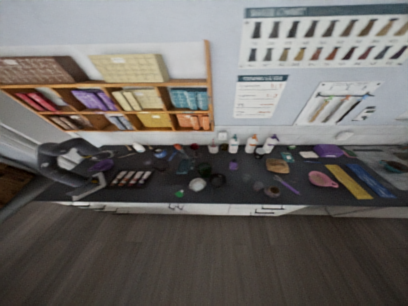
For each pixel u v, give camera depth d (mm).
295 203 753
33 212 1424
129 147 1228
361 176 894
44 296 927
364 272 1001
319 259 1067
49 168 707
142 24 537
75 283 977
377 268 1018
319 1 476
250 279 980
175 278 990
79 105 781
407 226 1254
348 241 1164
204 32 555
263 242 1168
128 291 940
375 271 1004
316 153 1113
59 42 594
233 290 936
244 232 1235
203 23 531
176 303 892
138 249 1140
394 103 830
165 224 1303
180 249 1136
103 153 886
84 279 994
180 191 812
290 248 1129
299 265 1039
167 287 953
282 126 1013
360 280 966
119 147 1230
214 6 491
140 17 520
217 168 989
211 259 1078
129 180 905
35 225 1315
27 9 507
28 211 1434
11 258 1104
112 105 750
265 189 794
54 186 877
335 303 881
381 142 1159
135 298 913
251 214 1239
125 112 775
